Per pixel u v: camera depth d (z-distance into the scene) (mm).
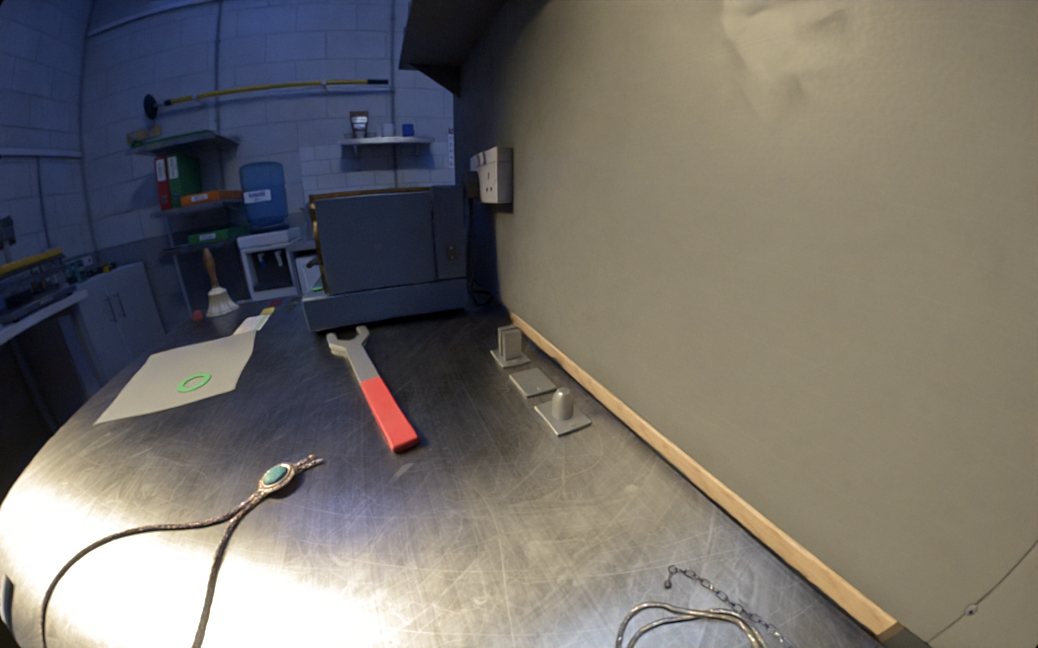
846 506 116
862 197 102
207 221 1532
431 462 250
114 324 1062
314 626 115
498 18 405
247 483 199
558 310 391
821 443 132
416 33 446
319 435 267
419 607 138
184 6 940
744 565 151
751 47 128
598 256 301
